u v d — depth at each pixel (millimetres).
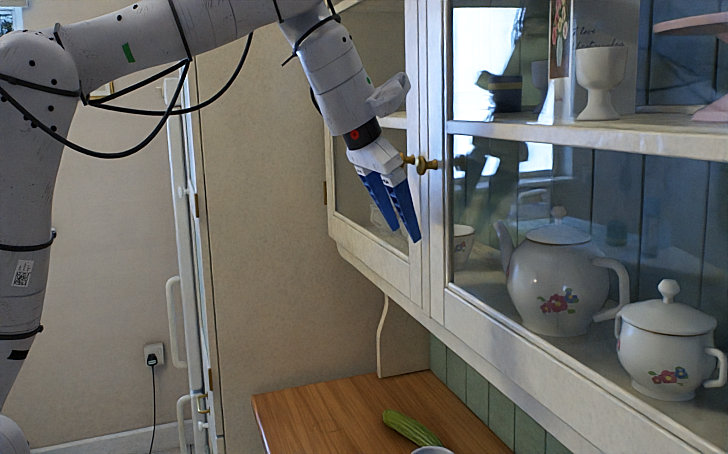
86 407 2865
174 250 2877
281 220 1444
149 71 2720
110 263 2797
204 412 1724
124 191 2767
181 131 1955
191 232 2022
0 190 601
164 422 2992
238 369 1469
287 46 1384
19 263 629
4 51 570
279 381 1506
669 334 562
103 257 2783
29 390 2774
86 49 662
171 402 2987
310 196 1457
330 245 1492
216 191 1386
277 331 1484
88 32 661
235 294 1437
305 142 1432
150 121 2754
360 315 1547
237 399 1480
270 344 1484
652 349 570
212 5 658
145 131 2754
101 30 662
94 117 2680
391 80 765
